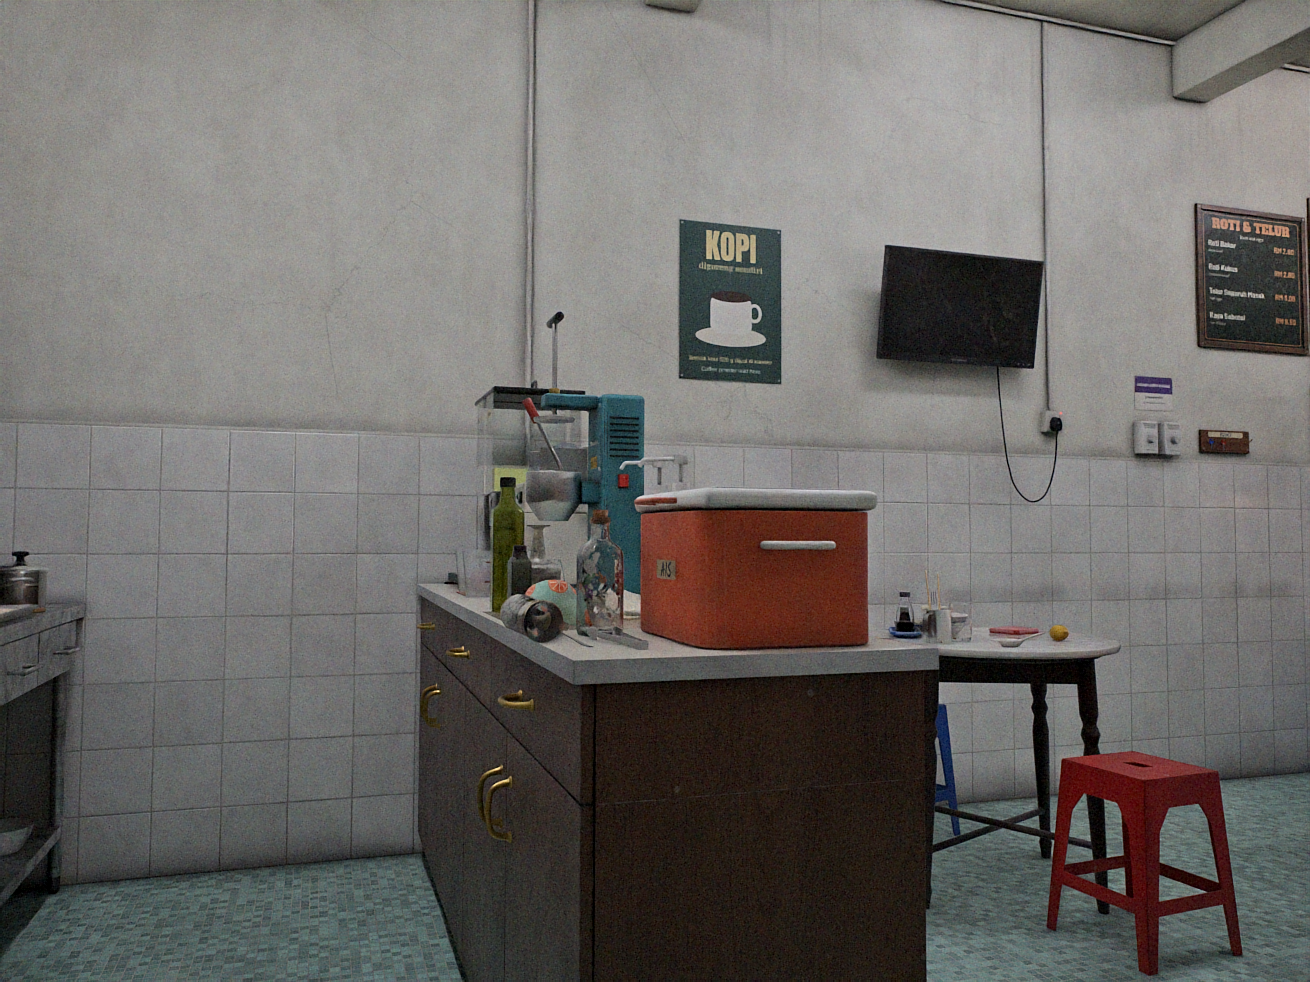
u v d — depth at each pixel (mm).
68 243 3136
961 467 4100
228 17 3312
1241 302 4601
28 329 3091
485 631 1992
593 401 2550
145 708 3138
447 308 3490
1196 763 4403
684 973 1347
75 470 3108
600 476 2514
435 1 3526
